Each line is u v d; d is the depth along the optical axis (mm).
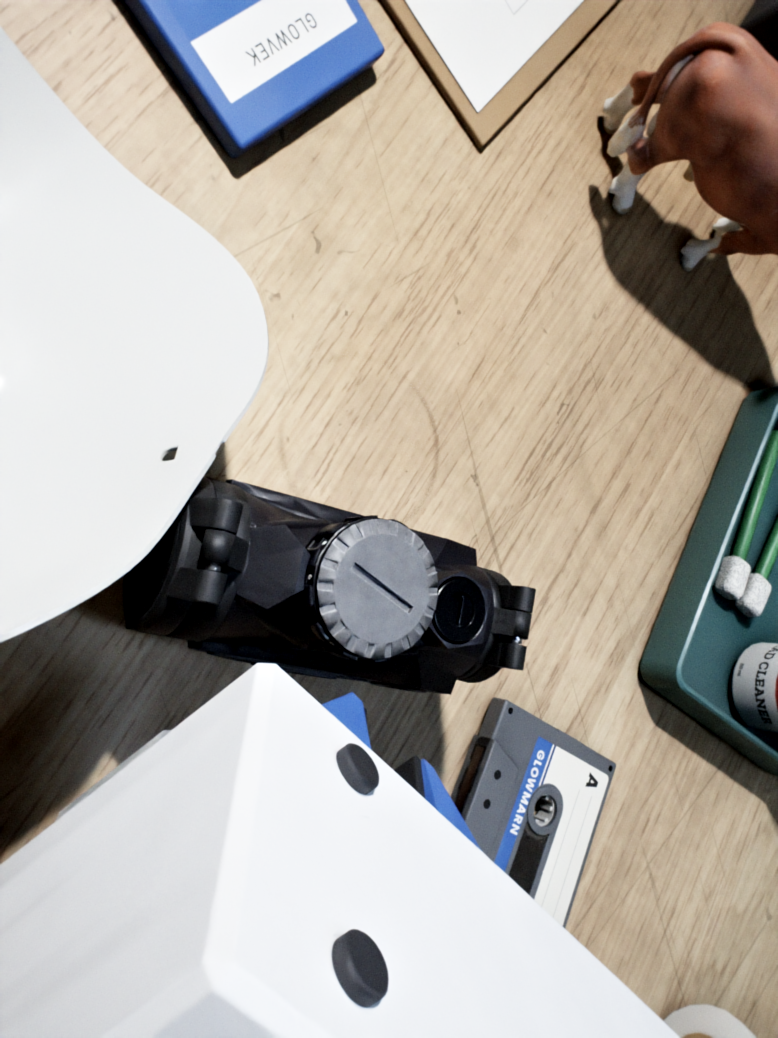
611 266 373
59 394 227
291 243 294
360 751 105
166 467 211
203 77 270
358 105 310
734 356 413
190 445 212
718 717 366
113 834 98
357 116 309
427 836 109
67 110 249
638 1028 125
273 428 287
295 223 295
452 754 320
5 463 219
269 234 290
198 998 68
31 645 247
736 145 324
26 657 246
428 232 323
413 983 87
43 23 256
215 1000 68
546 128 356
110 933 82
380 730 305
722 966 390
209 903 74
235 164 284
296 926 78
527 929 116
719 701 392
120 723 258
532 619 343
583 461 360
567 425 356
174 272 241
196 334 232
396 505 312
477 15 333
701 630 388
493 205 340
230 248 282
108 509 209
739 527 401
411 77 322
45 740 248
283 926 76
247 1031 70
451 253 329
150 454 215
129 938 79
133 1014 70
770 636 412
